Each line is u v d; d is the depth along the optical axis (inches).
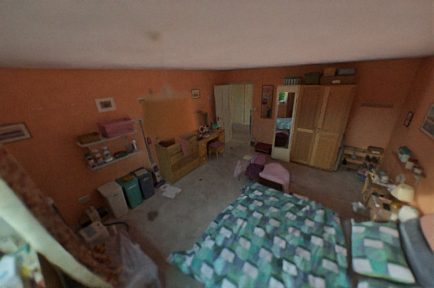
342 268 60.63
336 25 25.67
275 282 57.52
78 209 99.50
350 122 143.61
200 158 161.92
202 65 98.54
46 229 45.54
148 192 122.65
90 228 77.73
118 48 36.89
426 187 75.43
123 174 118.40
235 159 176.88
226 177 145.92
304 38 34.24
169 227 99.03
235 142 222.34
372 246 62.43
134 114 116.51
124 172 118.72
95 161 102.03
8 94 70.00
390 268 55.10
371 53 69.05
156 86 126.42
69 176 92.75
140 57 52.97
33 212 43.00
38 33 23.66
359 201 113.01
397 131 120.68
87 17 18.54
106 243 73.95
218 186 134.35
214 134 173.21
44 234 42.52
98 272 58.98
